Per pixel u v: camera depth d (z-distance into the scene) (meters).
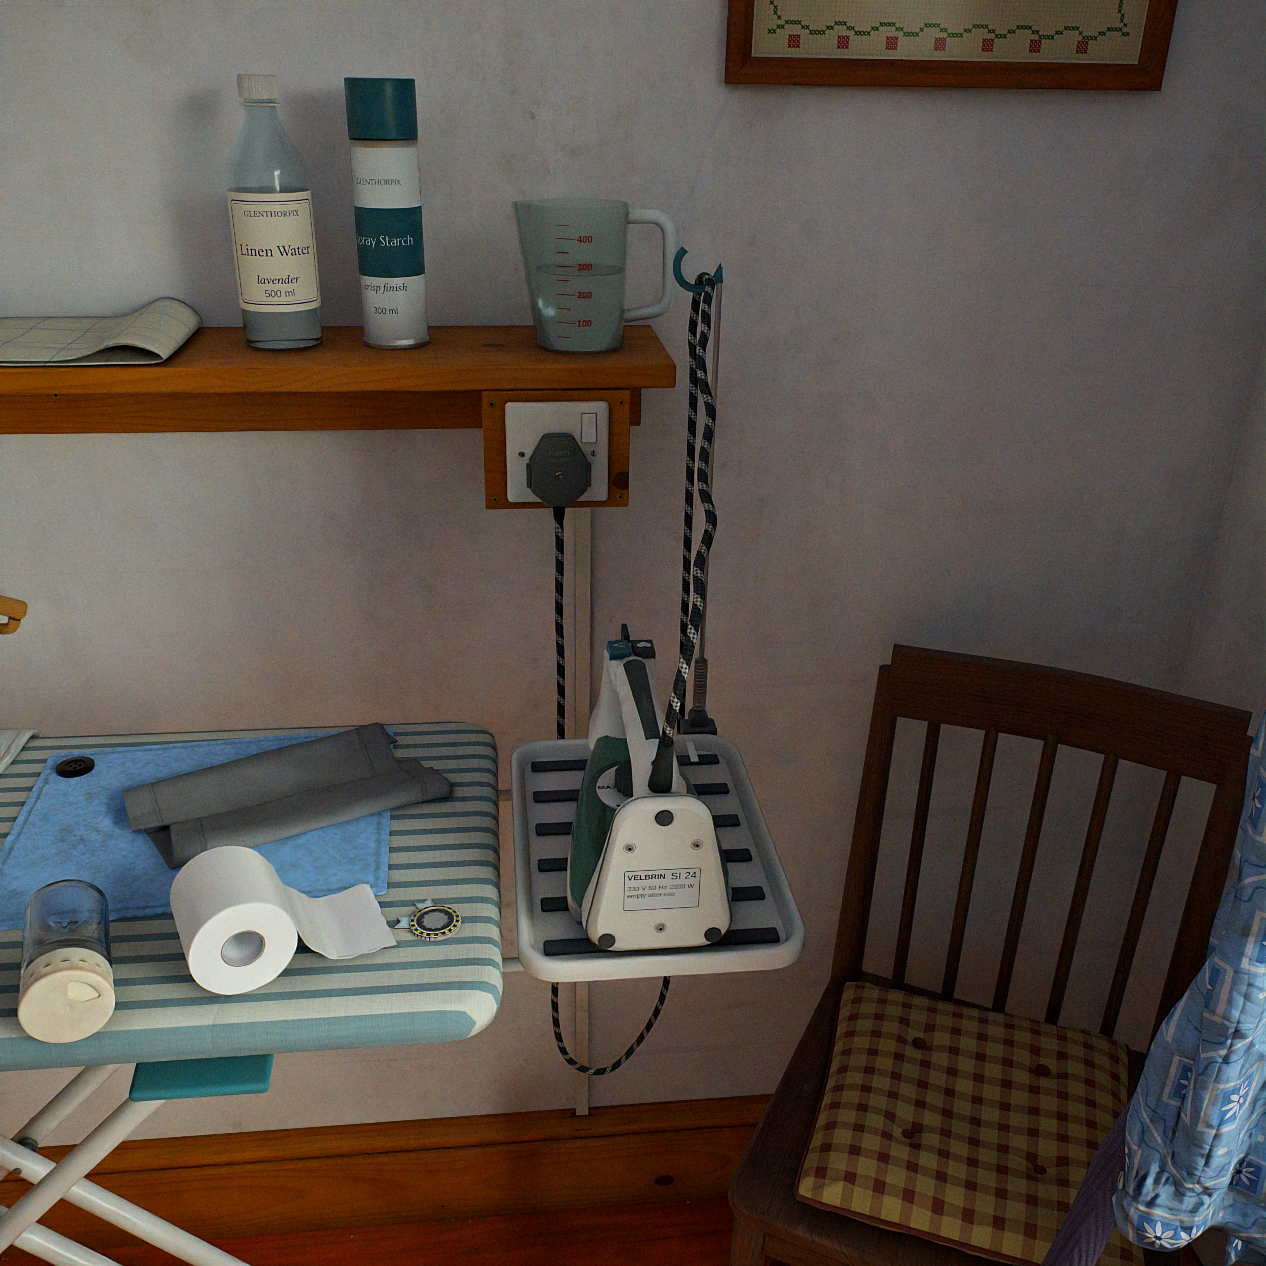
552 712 1.313
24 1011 0.706
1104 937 1.542
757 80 1.046
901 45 1.056
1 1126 1.480
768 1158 1.150
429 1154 1.551
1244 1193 0.594
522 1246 1.570
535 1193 1.599
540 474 0.989
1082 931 1.533
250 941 0.777
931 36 1.055
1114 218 1.148
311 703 1.277
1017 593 1.312
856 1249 1.063
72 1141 1.502
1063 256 1.158
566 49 1.035
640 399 1.155
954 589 1.301
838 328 1.165
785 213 1.113
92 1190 1.083
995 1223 1.040
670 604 1.272
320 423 1.131
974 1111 1.147
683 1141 1.587
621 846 0.768
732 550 1.253
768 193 1.104
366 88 0.935
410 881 0.876
